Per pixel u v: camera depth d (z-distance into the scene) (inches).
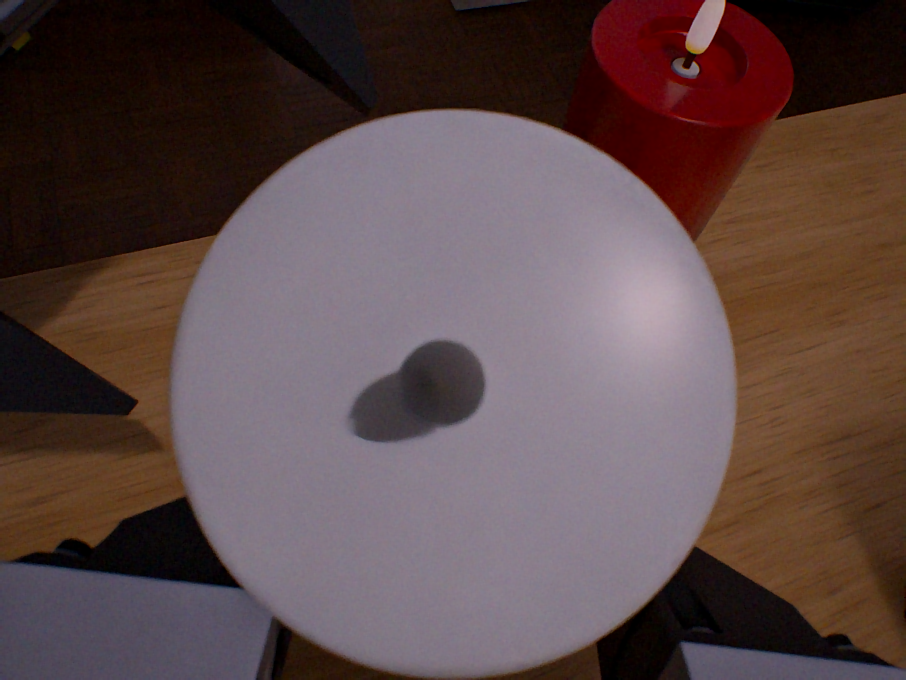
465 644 3.25
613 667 5.44
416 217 3.41
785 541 11.29
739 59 9.74
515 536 3.27
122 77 54.92
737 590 5.27
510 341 3.34
